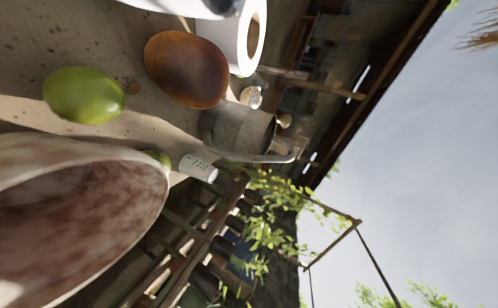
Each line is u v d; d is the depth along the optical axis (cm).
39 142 10.4
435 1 227.2
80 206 16.8
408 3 286.7
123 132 21.6
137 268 139.8
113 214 17.4
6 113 12.2
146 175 17.2
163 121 27.5
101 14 14.7
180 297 61.7
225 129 35.0
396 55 264.6
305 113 593.4
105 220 16.8
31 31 11.7
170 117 28.6
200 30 25.3
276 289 261.5
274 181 137.5
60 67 13.7
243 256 257.6
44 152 7.8
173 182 39.1
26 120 13.2
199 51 17.5
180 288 54.5
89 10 13.9
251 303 233.2
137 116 22.5
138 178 17.9
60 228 14.6
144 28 18.6
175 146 33.7
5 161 6.7
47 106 14.0
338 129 449.9
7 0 10.3
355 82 511.0
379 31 385.1
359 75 500.0
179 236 109.9
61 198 16.7
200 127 38.3
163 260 94.3
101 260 14.4
